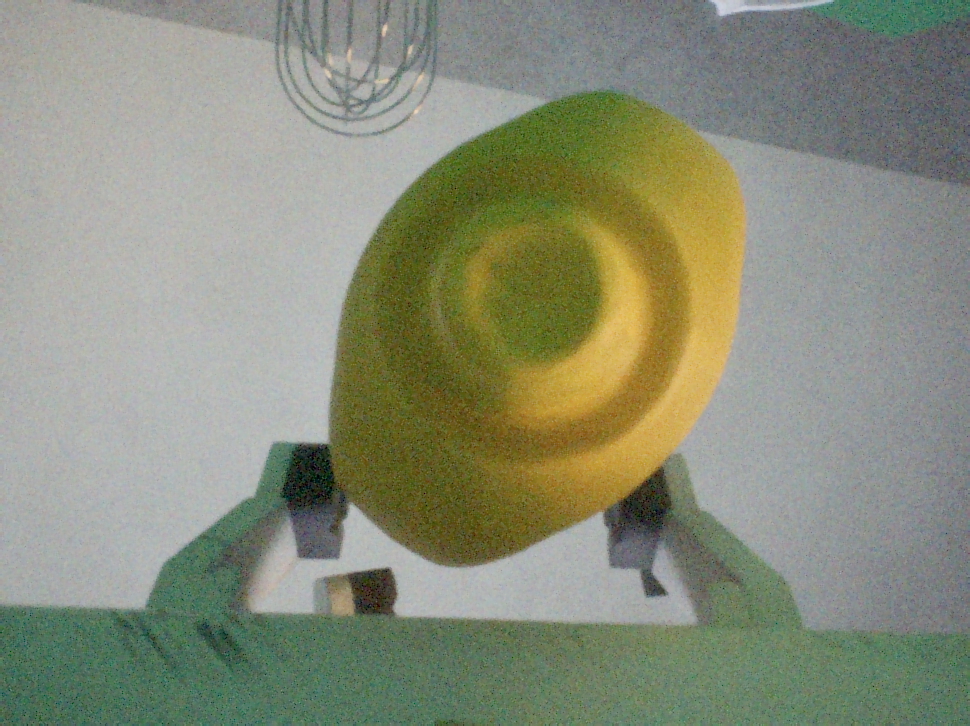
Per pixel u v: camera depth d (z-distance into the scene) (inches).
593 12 34.57
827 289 42.25
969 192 47.15
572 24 34.13
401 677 4.22
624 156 4.66
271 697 4.13
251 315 28.84
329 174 29.80
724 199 4.86
